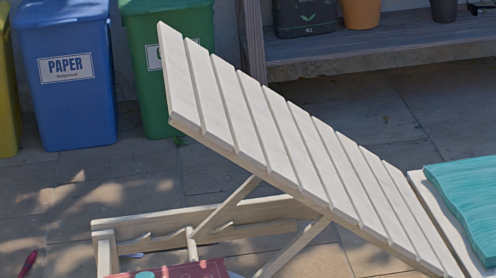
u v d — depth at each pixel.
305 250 3.135
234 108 2.334
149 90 3.934
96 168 3.827
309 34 4.165
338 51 3.973
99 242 2.746
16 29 3.790
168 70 2.265
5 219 3.503
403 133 3.867
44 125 3.951
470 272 2.343
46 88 3.890
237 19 4.308
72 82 3.890
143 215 2.794
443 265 2.298
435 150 3.700
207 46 3.898
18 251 3.284
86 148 4.009
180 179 3.684
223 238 2.801
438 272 2.253
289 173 2.162
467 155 3.641
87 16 3.781
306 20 4.141
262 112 2.460
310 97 4.289
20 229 3.425
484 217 2.476
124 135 4.095
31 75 3.864
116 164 3.844
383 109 4.099
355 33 4.158
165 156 3.871
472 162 2.765
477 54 4.551
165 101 3.962
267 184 3.575
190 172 3.721
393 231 2.276
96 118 3.959
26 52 3.825
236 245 3.201
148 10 3.795
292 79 4.503
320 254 3.104
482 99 4.103
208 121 2.121
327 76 4.499
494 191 2.594
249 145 2.156
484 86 4.229
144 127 4.015
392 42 4.016
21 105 4.415
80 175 3.783
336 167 2.458
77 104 3.928
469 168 2.732
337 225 3.261
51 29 3.797
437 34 4.069
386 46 3.979
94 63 3.868
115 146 4.001
